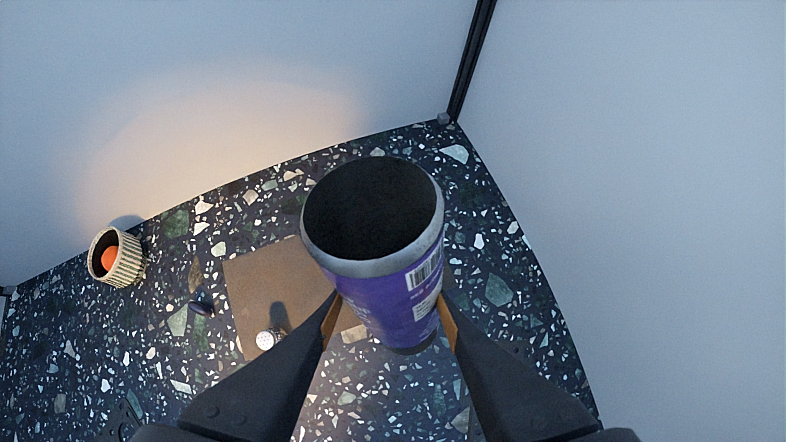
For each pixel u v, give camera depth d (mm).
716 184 196
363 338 555
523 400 67
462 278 622
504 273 633
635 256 357
